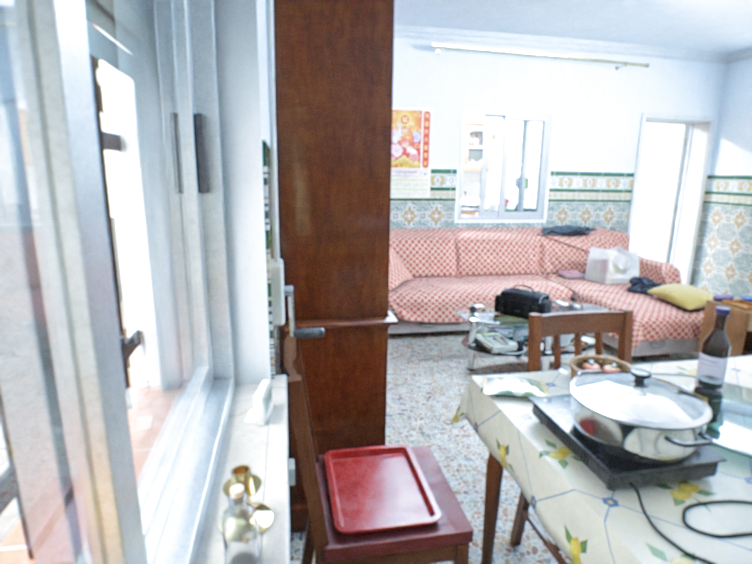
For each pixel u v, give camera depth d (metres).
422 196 4.748
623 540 0.858
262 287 0.985
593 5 3.655
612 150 5.017
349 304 1.722
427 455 1.617
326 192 1.617
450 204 4.824
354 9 1.501
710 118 5.125
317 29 1.495
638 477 0.974
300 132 1.557
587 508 0.955
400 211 4.748
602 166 5.038
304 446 1.140
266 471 0.726
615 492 0.992
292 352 1.408
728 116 5.038
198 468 0.684
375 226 1.674
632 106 4.945
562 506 1.036
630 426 0.963
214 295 0.941
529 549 1.811
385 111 1.590
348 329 1.743
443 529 1.276
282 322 1.077
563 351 3.352
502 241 4.711
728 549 0.834
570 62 4.720
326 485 1.453
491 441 1.393
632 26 4.136
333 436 1.831
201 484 0.648
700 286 5.463
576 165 4.982
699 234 5.440
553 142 4.879
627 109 4.942
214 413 0.842
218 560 0.555
